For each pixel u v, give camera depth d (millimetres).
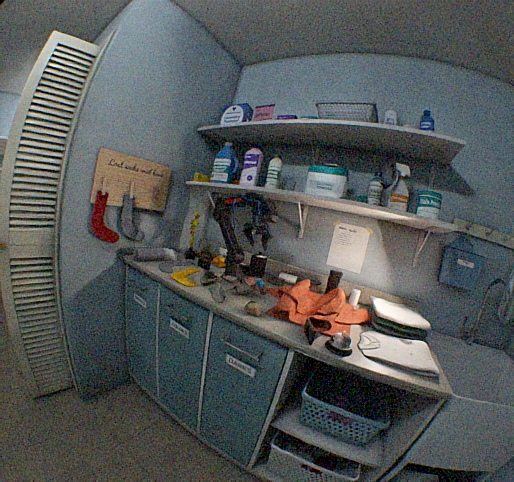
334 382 950
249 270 1116
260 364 657
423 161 847
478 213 725
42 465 361
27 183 600
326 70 1032
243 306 743
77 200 735
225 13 772
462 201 765
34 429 508
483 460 271
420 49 672
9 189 522
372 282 1018
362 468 594
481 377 608
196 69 1015
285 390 698
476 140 678
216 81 1180
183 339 836
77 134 638
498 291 676
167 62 844
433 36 533
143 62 738
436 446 387
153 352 970
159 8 619
